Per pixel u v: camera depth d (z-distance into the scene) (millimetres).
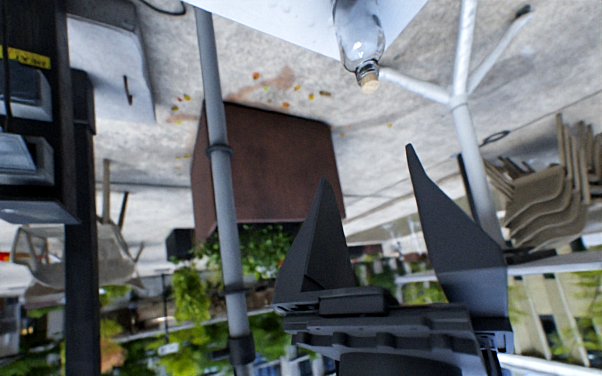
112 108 1102
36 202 493
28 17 607
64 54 664
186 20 909
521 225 2170
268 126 1396
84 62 888
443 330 85
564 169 1994
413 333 93
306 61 1149
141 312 12077
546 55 1361
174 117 1383
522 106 1804
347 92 1389
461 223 92
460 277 87
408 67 1275
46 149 539
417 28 1074
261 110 1433
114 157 1675
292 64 1154
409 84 1164
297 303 121
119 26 804
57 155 576
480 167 1038
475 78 1084
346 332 108
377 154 2219
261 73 1178
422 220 103
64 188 573
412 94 1485
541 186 2083
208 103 533
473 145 1053
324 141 1570
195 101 1290
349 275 166
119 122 1361
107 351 5209
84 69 913
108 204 1671
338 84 1319
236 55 1068
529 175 2170
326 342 117
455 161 2653
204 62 546
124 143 1544
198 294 3560
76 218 612
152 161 1791
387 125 1777
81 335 771
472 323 117
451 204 98
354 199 3541
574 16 1159
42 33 613
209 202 1252
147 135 1500
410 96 1500
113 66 913
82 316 780
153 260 6327
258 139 1349
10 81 521
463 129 1074
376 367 105
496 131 2118
